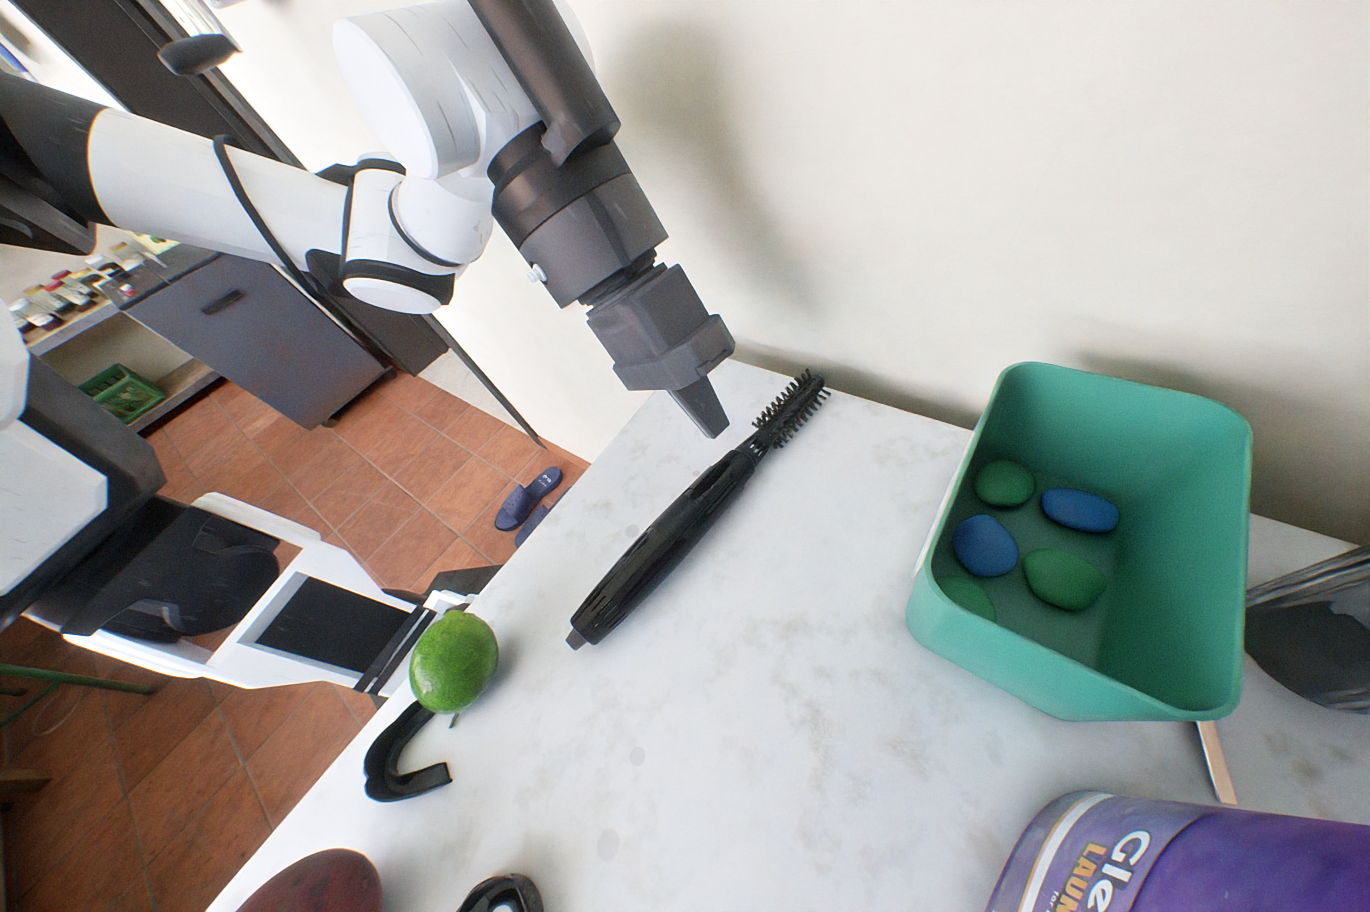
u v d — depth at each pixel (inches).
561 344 32.11
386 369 81.54
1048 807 8.33
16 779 47.40
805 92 10.98
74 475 13.53
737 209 14.74
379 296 16.21
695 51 11.69
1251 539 10.56
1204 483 8.81
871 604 11.51
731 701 10.87
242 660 18.34
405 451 70.76
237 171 13.95
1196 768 8.51
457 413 73.80
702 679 11.31
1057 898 6.26
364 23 7.41
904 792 9.20
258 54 24.60
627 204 9.78
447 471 65.95
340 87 22.52
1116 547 10.90
